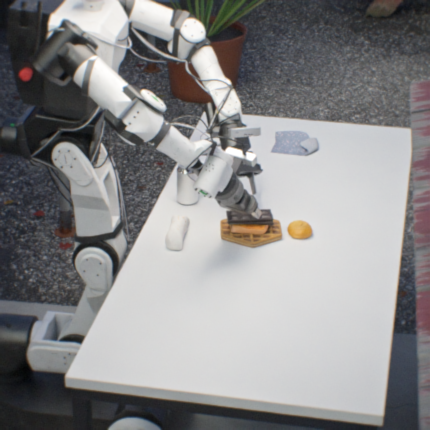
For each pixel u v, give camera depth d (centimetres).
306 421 278.8
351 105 649.0
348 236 349.9
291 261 336.1
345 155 401.2
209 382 283.4
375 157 400.2
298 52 724.5
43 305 460.0
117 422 365.4
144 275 327.8
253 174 352.7
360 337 301.9
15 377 384.3
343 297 319.1
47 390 381.7
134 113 310.6
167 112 636.6
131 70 693.3
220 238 347.5
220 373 286.8
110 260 360.3
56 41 313.5
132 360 291.1
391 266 334.5
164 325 305.4
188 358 292.3
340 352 295.7
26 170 569.7
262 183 380.9
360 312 312.5
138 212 532.0
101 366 288.6
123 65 698.9
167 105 646.0
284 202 369.1
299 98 657.2
